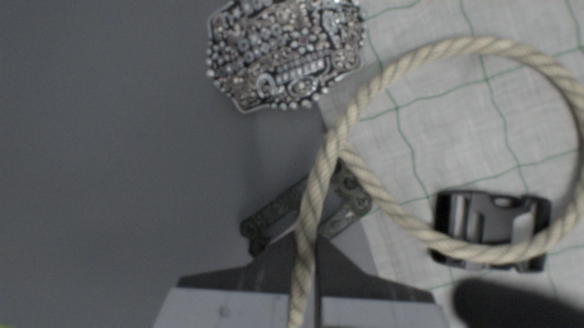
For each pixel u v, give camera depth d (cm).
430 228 21.8
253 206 23.8
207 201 24.0
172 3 23.5
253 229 23.8
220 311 11.3
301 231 17.1
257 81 21.9
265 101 22.0
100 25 24.0
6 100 24.9
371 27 22.4
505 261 20.8
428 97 22.3
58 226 25.0
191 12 23.4
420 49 21.1
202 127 23.8
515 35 21.7
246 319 11.1
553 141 21.9
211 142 23.8
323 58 21.5
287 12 21.4
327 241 17.0
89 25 24.0
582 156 21.8
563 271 22.2
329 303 11.8
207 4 23.3
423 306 11.8
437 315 11.5
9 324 25.8
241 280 12.9
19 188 25.1
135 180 24.4
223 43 22.3
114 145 24.4
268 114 23.3
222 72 22.7
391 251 23.0
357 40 21.7
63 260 25.1
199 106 23.7
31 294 25.5
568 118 21.7
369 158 22.9
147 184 24.3
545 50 21.6
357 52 21.7
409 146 22.6
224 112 23.6
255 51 21.8
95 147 24.5
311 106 23.1
